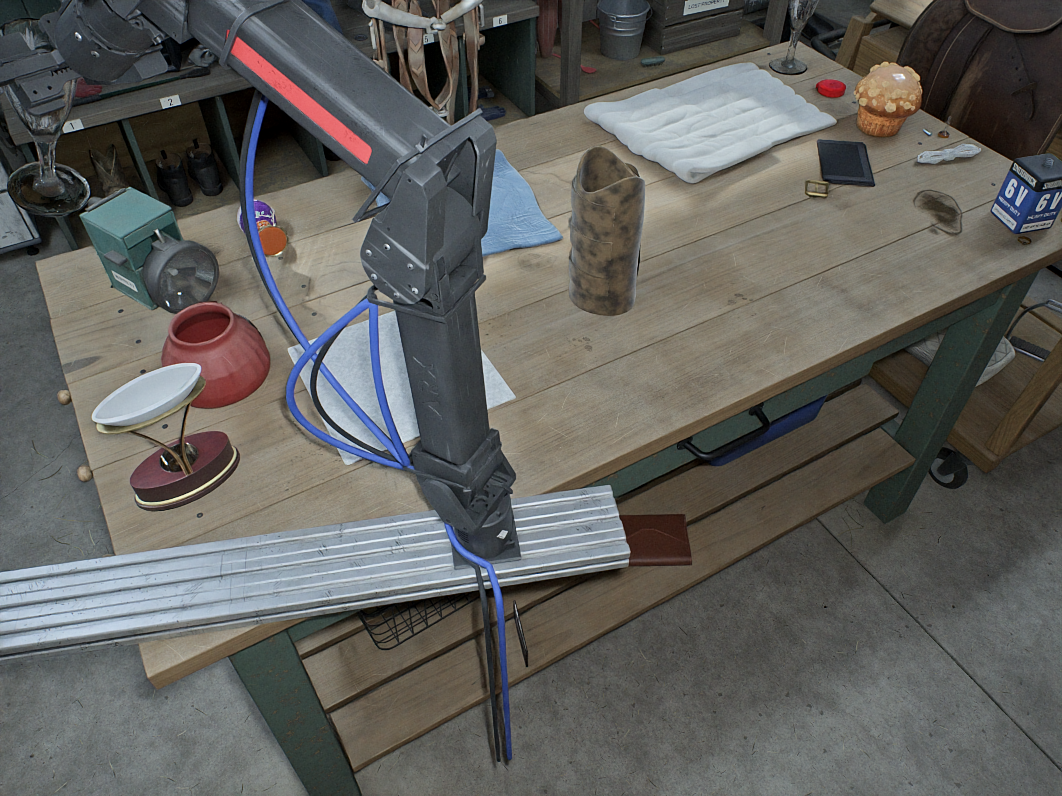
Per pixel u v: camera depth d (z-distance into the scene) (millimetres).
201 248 1138
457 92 2798
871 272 1234
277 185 2685
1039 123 1498
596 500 919
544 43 3025
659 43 3075
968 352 1507
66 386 2190
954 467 1883
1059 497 1937
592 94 2908
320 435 796
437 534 889
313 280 1226
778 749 1551
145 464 943
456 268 647
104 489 969
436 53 2832
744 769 1527
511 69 2955
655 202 1358
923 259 1254
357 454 818
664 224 1317
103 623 822
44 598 839
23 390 2181
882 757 1540
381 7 705
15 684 1641
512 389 1075
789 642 1695
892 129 1480
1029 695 1618
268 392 1073
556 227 1313
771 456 1722
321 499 959
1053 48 1467
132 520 940
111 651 1687
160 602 836
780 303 1188
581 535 890
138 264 1219
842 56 1868
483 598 825
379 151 549
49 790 1506
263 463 994
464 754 1546
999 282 1235
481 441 776
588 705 1608
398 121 549
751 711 1599
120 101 2263
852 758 1539
